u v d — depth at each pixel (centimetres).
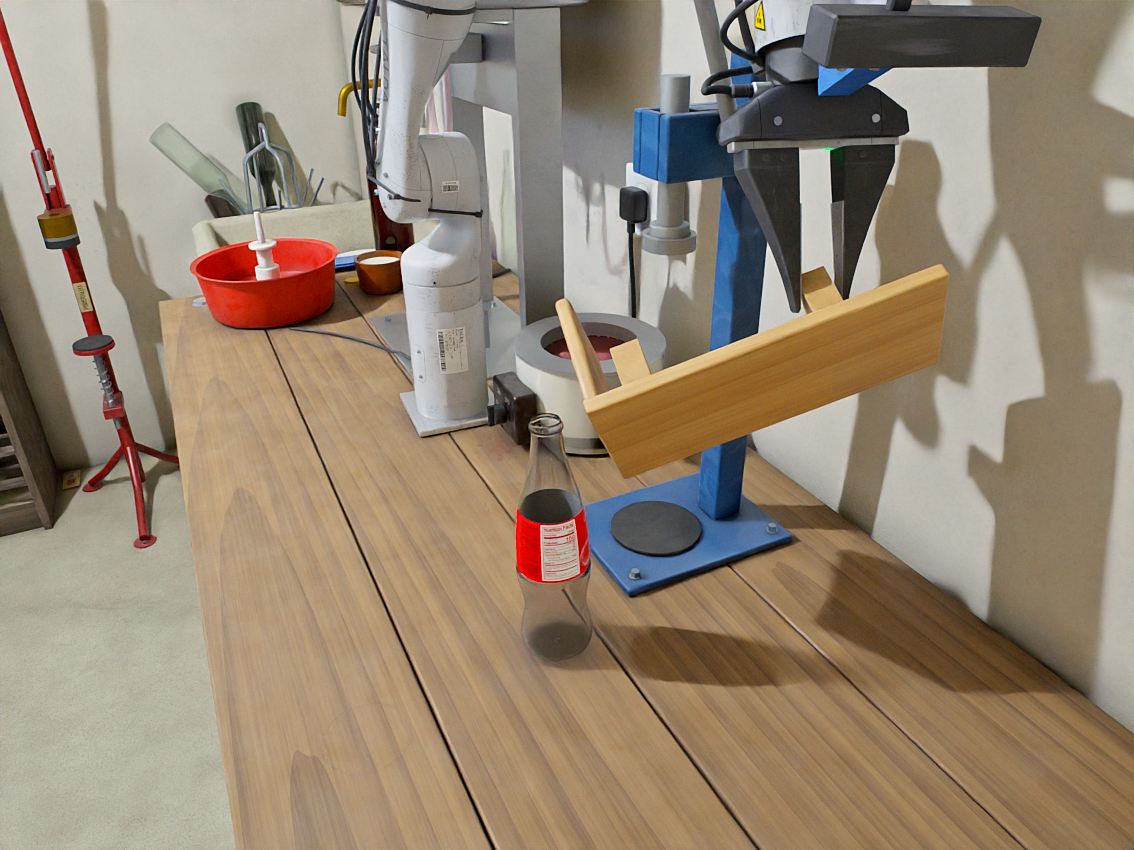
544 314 113.4
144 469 259.2
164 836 147.3
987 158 61.9
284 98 240.2
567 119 122.9
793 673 65.9
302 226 199.4
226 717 62.5
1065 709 62.1
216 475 93.1
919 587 74.8
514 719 62.3
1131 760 57.8
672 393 58.2
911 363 62.3
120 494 246.7
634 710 62.9
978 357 66.7
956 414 70.1
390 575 77.4
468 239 93.0
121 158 228.4
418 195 87.8
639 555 78.2
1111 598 60.5
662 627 70.7
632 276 106.2
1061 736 59.8
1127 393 56.1
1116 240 54.5
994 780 56.7
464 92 117.0
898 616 71.5
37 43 208.6
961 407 69.4
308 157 250.2
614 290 121.6
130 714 172.3
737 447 79.7
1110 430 57.9
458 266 93.4
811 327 55.6
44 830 148.1
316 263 144.7
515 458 95.6
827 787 56.5
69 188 225.8
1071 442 60.8
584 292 130.9
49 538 227.4
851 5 43.2
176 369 118.5
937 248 68.0
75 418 252.7
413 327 97.7
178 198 239.2
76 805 152.8
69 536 228.1
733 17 47.2
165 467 260.1
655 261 109.3
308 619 72.1
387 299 142.7
